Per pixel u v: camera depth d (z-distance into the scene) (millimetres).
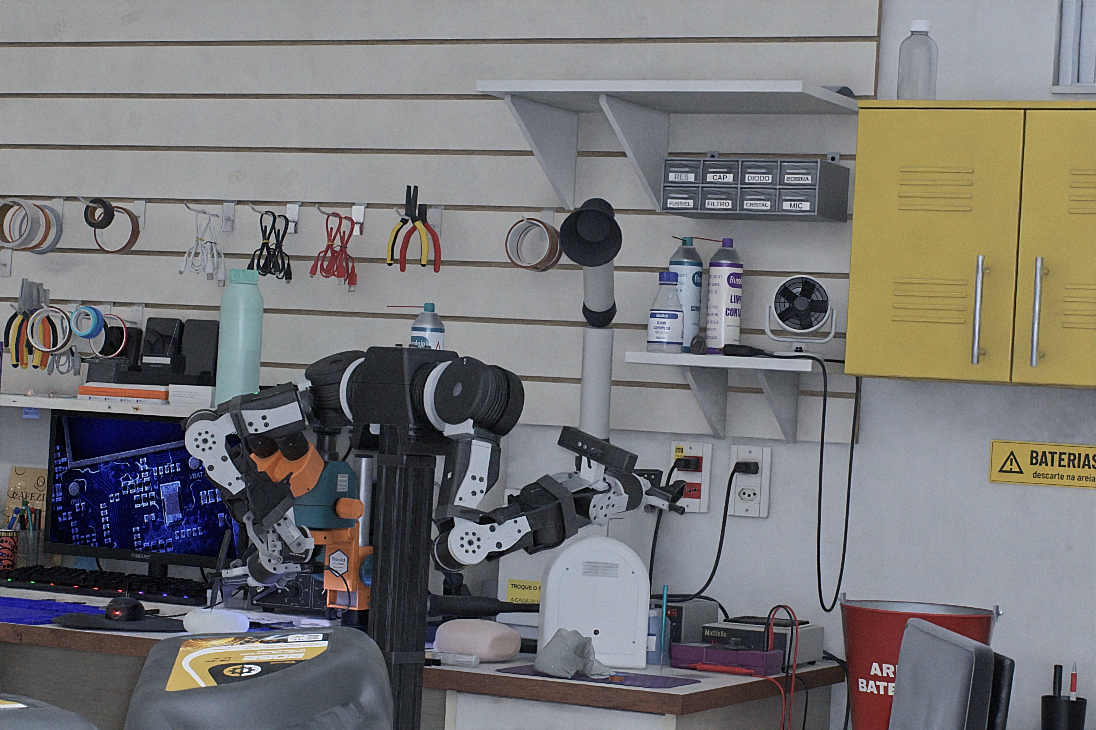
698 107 4618
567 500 3867
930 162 4301
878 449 4574
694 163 4628
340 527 4424
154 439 5019
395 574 3978
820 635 4530
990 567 4483
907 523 4547
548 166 4714
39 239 5193
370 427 4012
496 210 4895
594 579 4267
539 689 4048
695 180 4706
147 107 5211
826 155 4628
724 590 4684
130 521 5035
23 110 5337
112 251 5130
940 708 3129
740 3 4693
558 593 4259
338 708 2048
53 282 5290
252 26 5117
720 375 4644
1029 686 4447
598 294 4611
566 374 4808
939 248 4290
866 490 4580
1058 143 4214
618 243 4435
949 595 4511
